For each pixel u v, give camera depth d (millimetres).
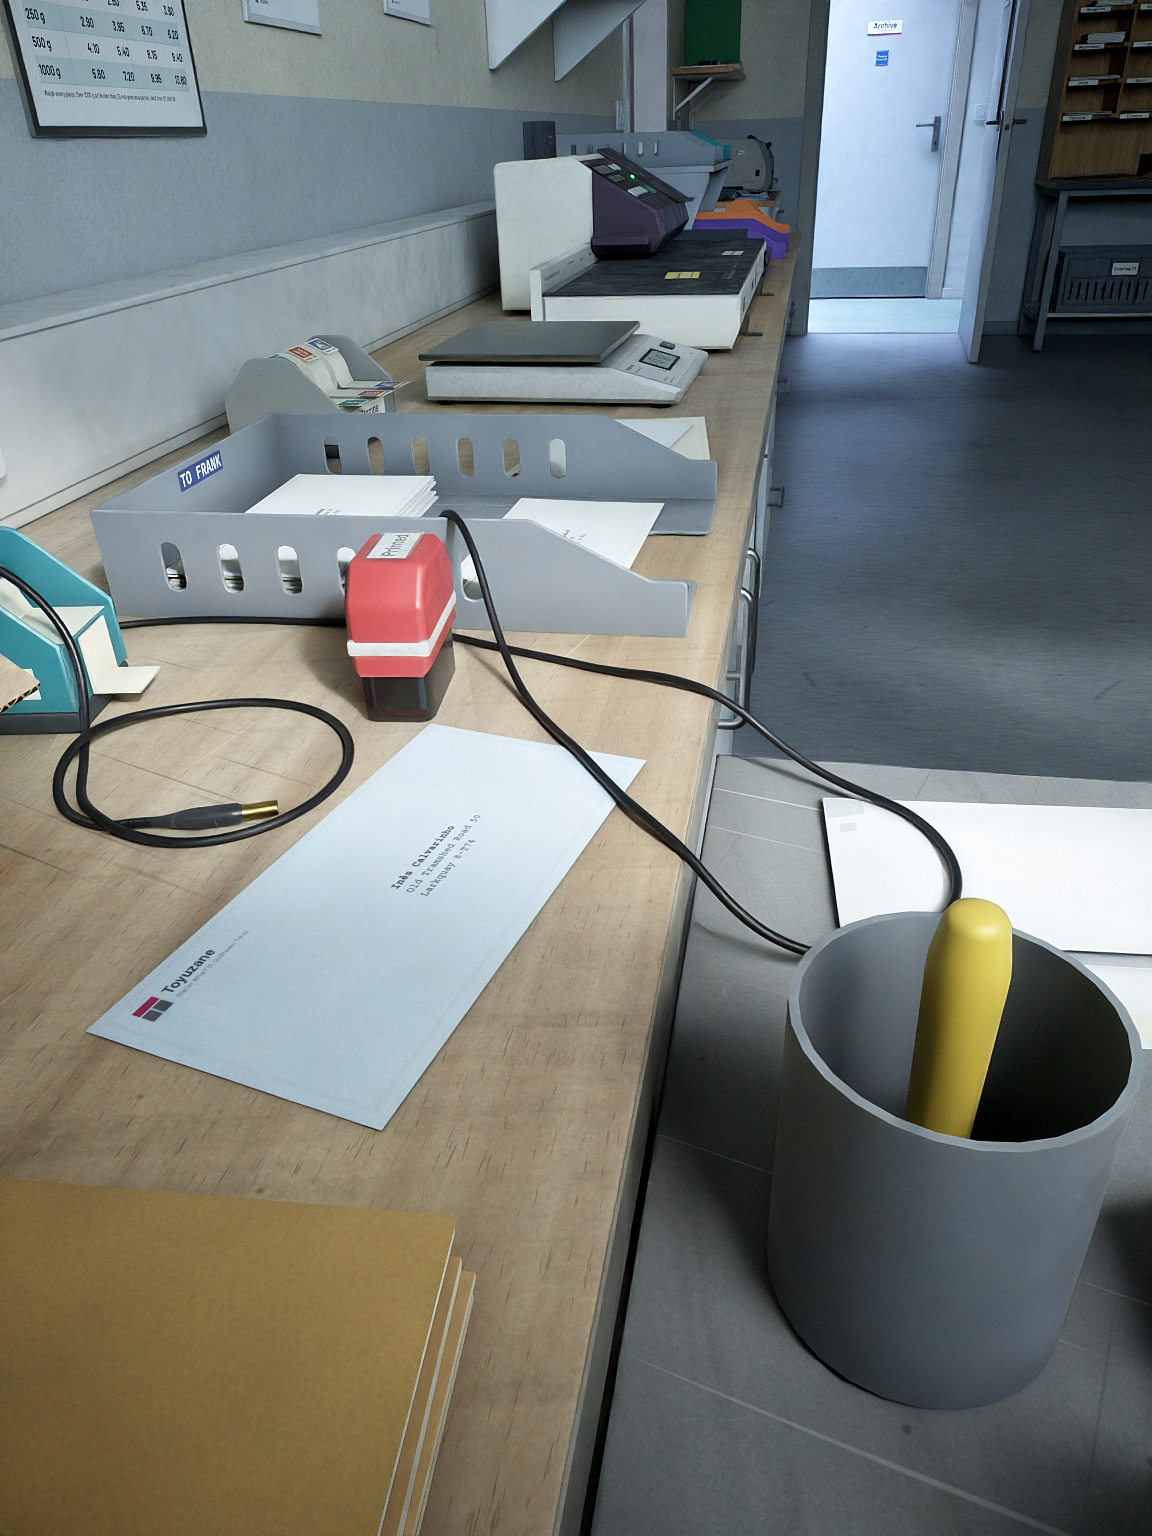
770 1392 277
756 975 414
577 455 807
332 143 1533
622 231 1616
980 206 5524
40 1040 339
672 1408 274
